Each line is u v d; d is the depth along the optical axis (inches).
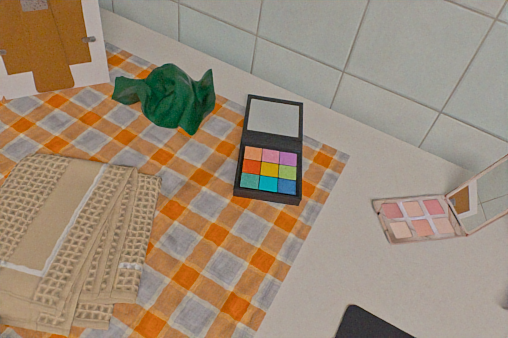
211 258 18.45
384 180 22.84
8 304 15.65
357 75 24.89
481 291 19.00
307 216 20.57
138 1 29.83
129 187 19.86
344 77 25.41
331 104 27.15
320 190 21.77
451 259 19.98
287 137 23.09
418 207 21.53
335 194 21.77
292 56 26.31
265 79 28.56
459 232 20.73
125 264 17.17
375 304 18.00
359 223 20.73
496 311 18.40
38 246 17.04
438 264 19.71
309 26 24.43
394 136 26.32
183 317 16.62
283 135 23.16
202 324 16.53
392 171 23.37
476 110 22.59
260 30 26.28
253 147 22.38
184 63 27.59
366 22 22.59
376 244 20.04
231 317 16.85
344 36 23.74
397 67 23.34
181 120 22.76
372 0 21.69
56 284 16.07
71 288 16.13
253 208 20.49
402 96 24.31
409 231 20.46
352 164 23.35
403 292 18.53
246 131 23.01
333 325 17.17
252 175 21.07
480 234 21.18
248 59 28.20
